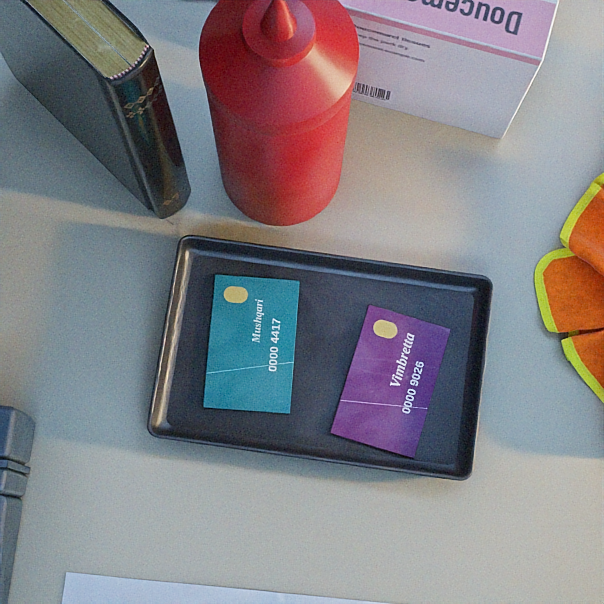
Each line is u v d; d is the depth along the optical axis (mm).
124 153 646
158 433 699
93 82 554
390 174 749
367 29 656
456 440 711
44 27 543
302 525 702
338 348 722
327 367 719
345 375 718
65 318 727
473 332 724
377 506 705
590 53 769
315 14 556
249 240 739
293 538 700
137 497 704
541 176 750
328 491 706
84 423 713
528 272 737
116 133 616
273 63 544
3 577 665
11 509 667
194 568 696
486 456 712
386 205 745
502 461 711
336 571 696
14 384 717
